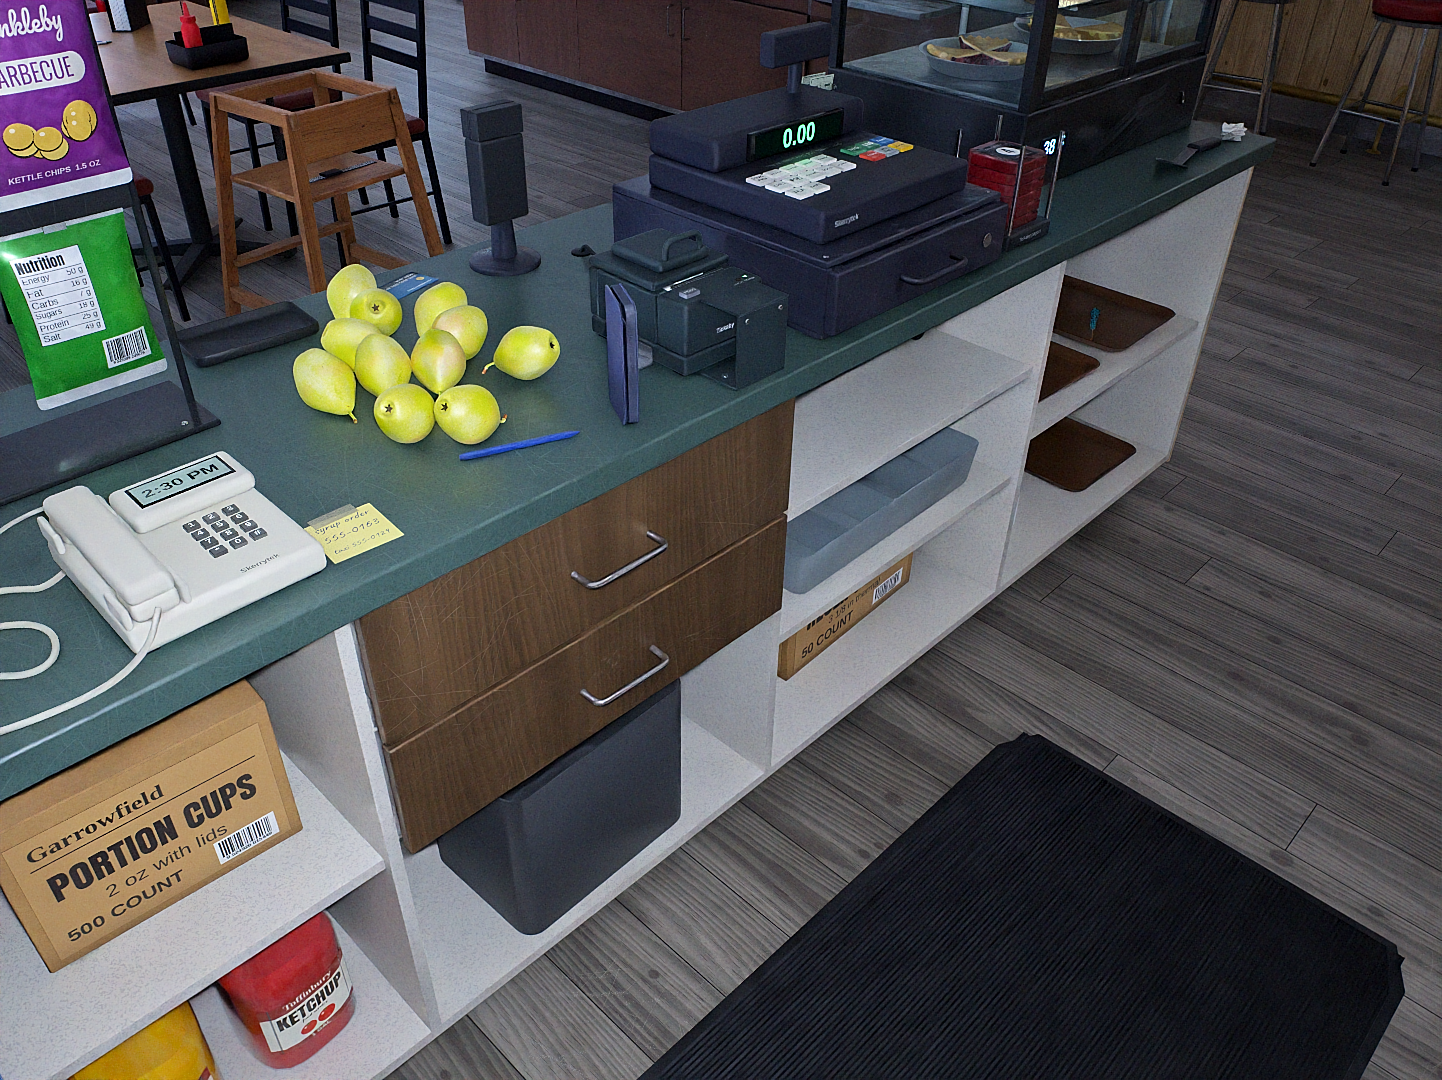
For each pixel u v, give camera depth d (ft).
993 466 7.313
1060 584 8.467
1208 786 6.846
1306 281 13.387
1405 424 10.580
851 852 6.403
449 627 3.953
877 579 7.387
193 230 13.091
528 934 5.449
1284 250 14.203
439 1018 5.051
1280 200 15.788
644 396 4.554
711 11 16.068
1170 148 7.513
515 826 4.982
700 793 6.230
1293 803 6.743
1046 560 8.711
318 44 11.855
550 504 4.009
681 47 16.776
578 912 5.586
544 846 5.169
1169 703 7.436
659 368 4.756
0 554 3.621
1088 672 7.673
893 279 5.042
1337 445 10.232
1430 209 15.656
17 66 3.375
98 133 3.638
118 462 4.082
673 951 5.861
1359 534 9.075
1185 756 7.048
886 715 7.305
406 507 3.881
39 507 3.843
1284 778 6.907
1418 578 8.604
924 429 6.142
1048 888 6.205
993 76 6.789
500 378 4.660
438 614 3.887
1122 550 8.836
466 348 4.670
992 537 7.567
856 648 7.241
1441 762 7.031
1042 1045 5.449
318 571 3.550
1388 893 6.213
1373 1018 5.590
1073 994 5.678
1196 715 7.348
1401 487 9.668
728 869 6.293
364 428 4.311
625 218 5.533
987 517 7.526
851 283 4.819
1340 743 7.157
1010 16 14.202
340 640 3.698
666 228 5.352
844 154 5.456
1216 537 9.004
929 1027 5.523
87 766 3.795
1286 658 7.821
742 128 5.213
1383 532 9.104
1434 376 11.415
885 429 6.134
